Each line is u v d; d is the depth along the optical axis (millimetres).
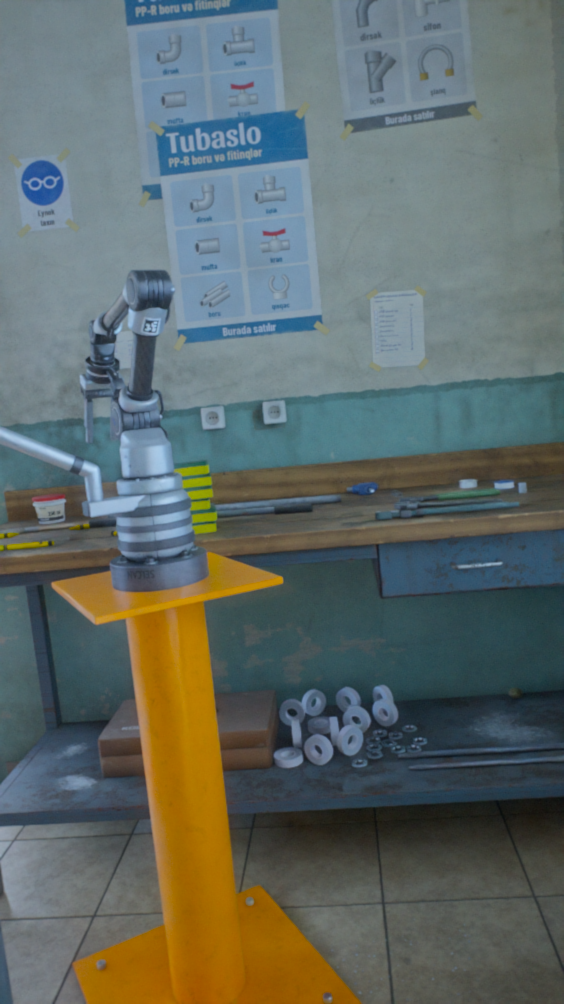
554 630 2279
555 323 2159
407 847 1925
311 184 2150
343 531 1652
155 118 2152
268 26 2100
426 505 1815
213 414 2235
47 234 2215
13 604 2377
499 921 1633
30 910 1820
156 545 1334
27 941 1712
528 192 2116
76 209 2200
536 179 2110
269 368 2227
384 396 2217
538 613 2275
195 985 1443
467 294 2163
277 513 1855
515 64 2073
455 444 2222
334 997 1453
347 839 1984
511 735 1993
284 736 2115
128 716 2088
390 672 2329
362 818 2074
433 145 2115
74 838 2113
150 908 1785
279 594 2318
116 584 1360
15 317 2254
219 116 2140
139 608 1225
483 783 1770
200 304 2213
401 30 2079
